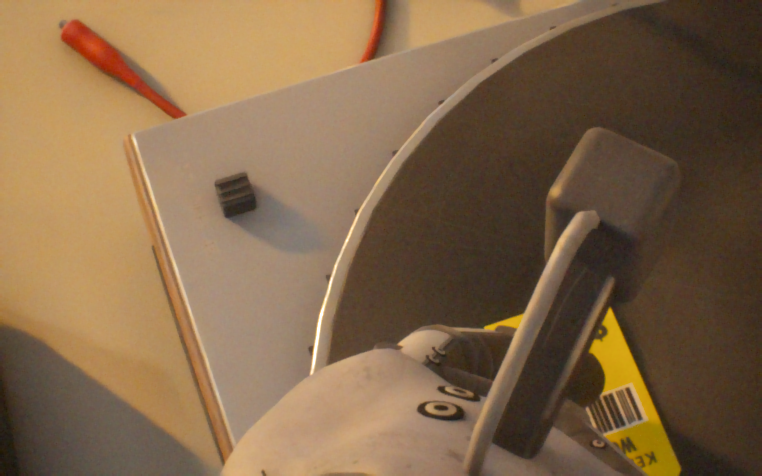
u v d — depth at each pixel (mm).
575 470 268
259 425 286
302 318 440
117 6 559
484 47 480
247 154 463
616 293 261
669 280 430
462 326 422
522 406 263
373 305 425
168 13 558
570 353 259
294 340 437
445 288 427
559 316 260
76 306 507
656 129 450
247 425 426
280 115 468
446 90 473
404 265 430
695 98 455
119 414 491
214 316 440
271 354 435
